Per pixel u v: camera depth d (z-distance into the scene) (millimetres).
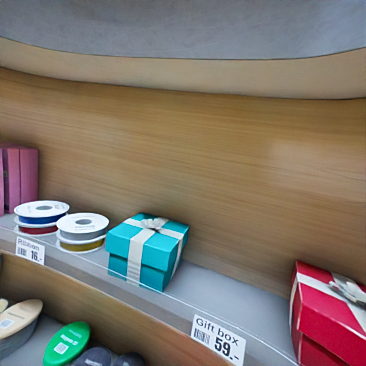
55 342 403
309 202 270
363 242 258
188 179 326
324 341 200
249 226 302
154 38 186
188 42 176
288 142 268
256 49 159
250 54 161
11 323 436
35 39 234
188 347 372
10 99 441
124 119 353
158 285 265
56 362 380
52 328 473
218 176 308
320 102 251
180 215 341
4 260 529
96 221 356
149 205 360
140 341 411
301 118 260
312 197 268
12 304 525
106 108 363
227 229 315
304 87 213
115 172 376
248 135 284
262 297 292
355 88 211
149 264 259
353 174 250
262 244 299
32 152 426
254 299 285
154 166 345
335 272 272
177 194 337
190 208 332
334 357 203
